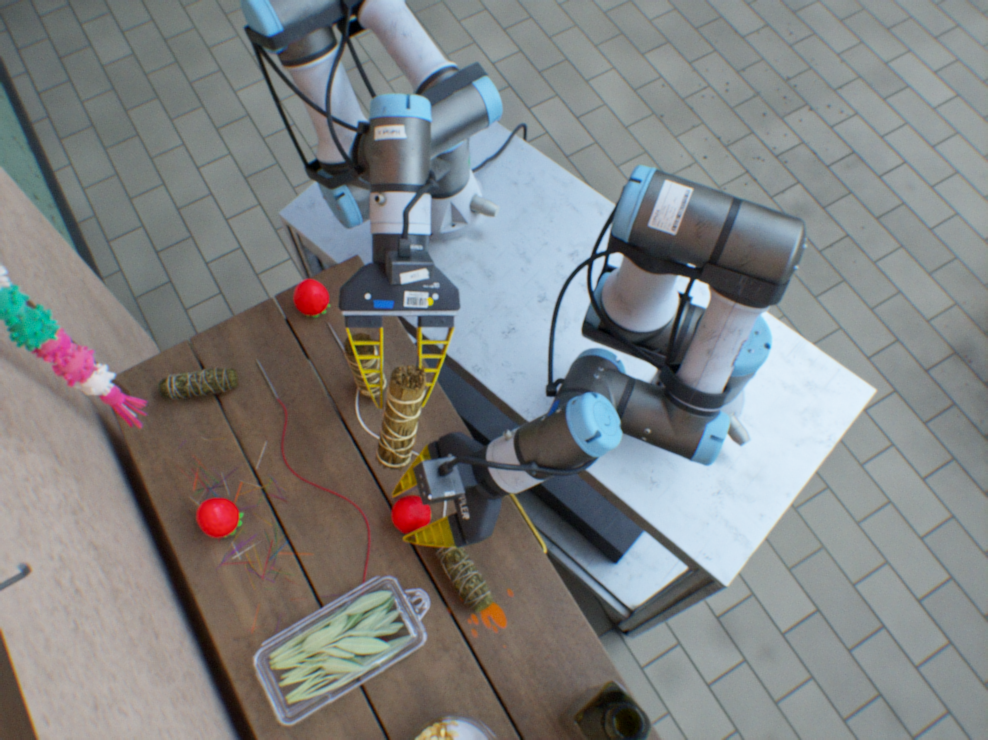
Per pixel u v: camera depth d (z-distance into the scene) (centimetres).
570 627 96.4
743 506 107.0
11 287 67.4
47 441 87.0
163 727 76.0
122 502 101.9
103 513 92.4
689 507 107.0
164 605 96.1
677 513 106.7
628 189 75.9
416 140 80.6
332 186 104.1
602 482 108.5
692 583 111.9
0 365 85.3
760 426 111.5
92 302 150.8
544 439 80.9
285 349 111.6
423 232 82.5
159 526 112.9
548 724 92.0
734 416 106.6
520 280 121.2
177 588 105.2
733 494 107.6
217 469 104.7
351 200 105.5
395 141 80.0
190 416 107.7
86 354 79.2
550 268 122.0
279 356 111.2
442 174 111.8
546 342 117.0
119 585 84.9
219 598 98.0
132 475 113.4
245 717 103.8
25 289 110.5
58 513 79.1
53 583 69.5
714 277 76.5
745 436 105.5
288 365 110.6
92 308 147.9
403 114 79.6
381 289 83.3
